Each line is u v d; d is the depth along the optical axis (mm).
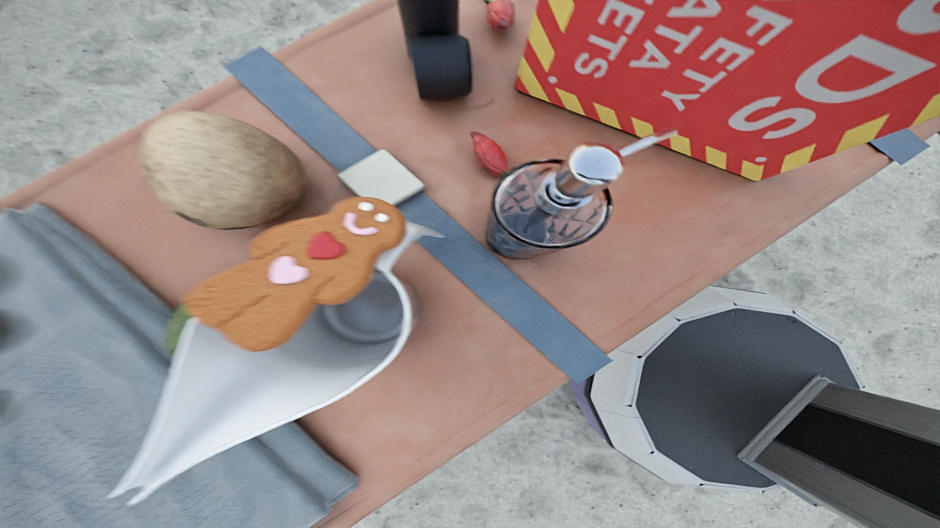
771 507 846
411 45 265
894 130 227
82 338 275
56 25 836
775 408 606
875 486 441
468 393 306
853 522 477
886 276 903
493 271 316
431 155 325
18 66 824
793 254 894
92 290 283
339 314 303
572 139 333
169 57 845
